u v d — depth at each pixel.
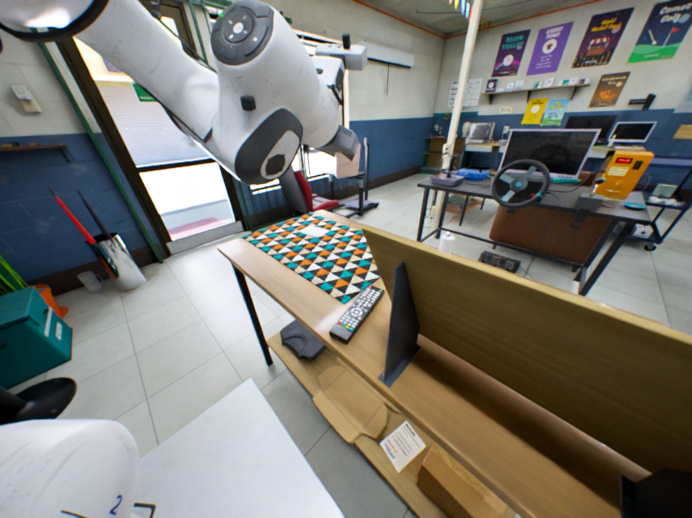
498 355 0.329
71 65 1.625
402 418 0.923
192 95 0.276
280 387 1.227
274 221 3.174
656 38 3.001
